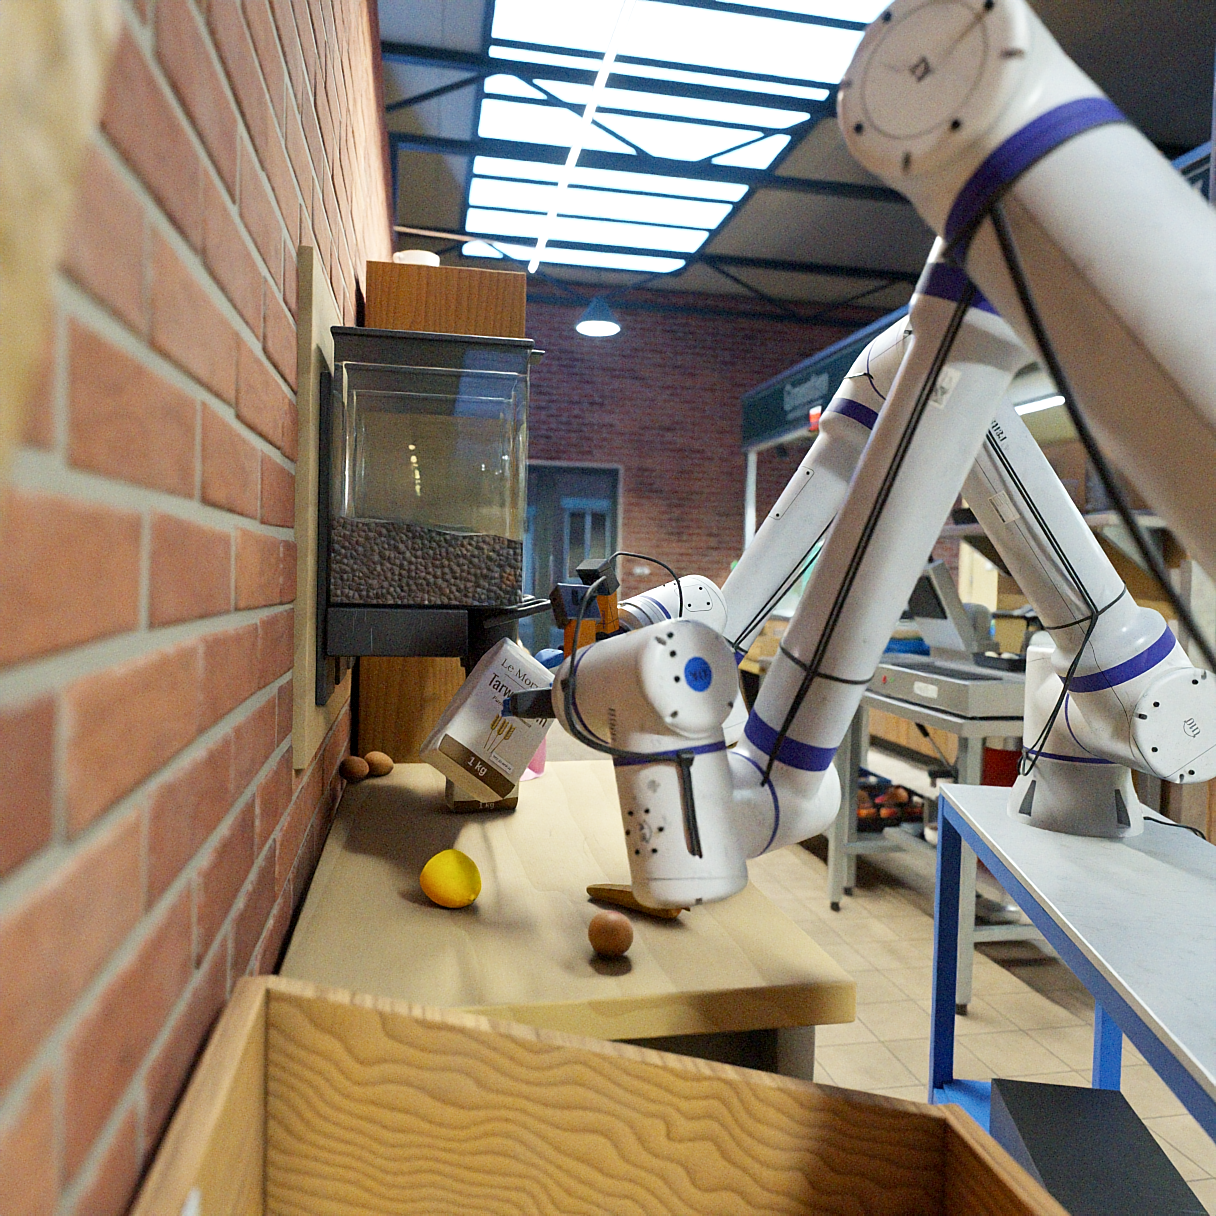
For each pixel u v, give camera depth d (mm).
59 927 365
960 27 546
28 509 330
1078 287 518
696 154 6827
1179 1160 1887
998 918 3185
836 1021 846
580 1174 680
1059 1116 1475
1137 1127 1450
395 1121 653
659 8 5074
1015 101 537
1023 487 1235
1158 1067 829
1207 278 485
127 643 451
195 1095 501
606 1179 684
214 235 608
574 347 9807
